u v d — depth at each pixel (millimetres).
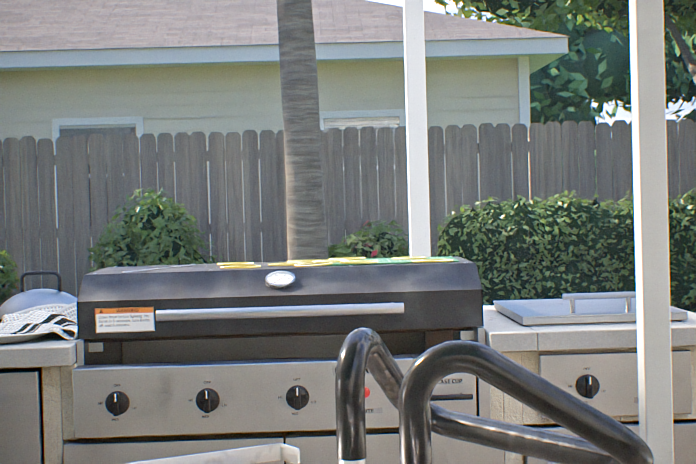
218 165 11675
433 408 1484
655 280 1439
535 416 2784
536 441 1326
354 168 11710
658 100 1434
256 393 2721
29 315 3052
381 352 1373
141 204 10745
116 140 11647
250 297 2786
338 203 11712
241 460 1379
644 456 1184
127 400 2702
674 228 10930
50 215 11645
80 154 11641
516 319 2927
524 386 1187
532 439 1332
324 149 11702
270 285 2814
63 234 11652
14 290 11652
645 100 1434
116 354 3231
